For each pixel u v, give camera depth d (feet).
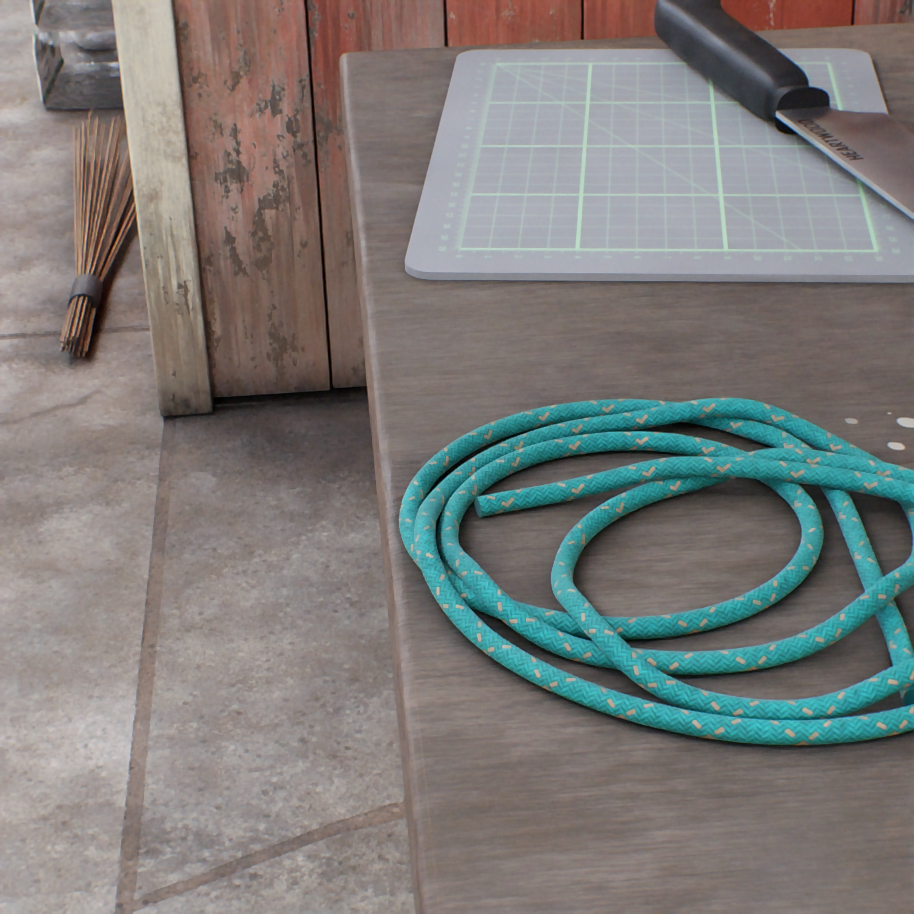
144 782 5.554
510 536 1.730
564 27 6.869
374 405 1.961
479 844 1.377
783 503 1.765
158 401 7.405
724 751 1.459
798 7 6.896
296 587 6.398
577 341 2.061
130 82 6.794
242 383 7.428
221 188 7.049
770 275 2.170
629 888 1.334
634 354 2.031
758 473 1.755
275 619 6.241
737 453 1.809
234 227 7.124
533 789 1.428
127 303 8.327
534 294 2.165
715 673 1.537
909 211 2.252
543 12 6.837
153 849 5.301
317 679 5.954
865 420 1.894
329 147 7.011
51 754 5.671
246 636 6.163
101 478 7.050
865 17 6.933
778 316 2.099
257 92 6.888
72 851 5.301
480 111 2.653
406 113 2.684
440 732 1.489
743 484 1.796
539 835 1.384
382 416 1.932
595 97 2.688
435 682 1.545
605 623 1.543
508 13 6.830
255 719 5.789
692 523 1.740
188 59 6.813
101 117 10.356
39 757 5.660
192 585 6.426
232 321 7.302
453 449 1.832
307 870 5.202
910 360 2.000
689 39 2.718
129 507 6.867
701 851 1.364
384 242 2.302
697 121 2.595
